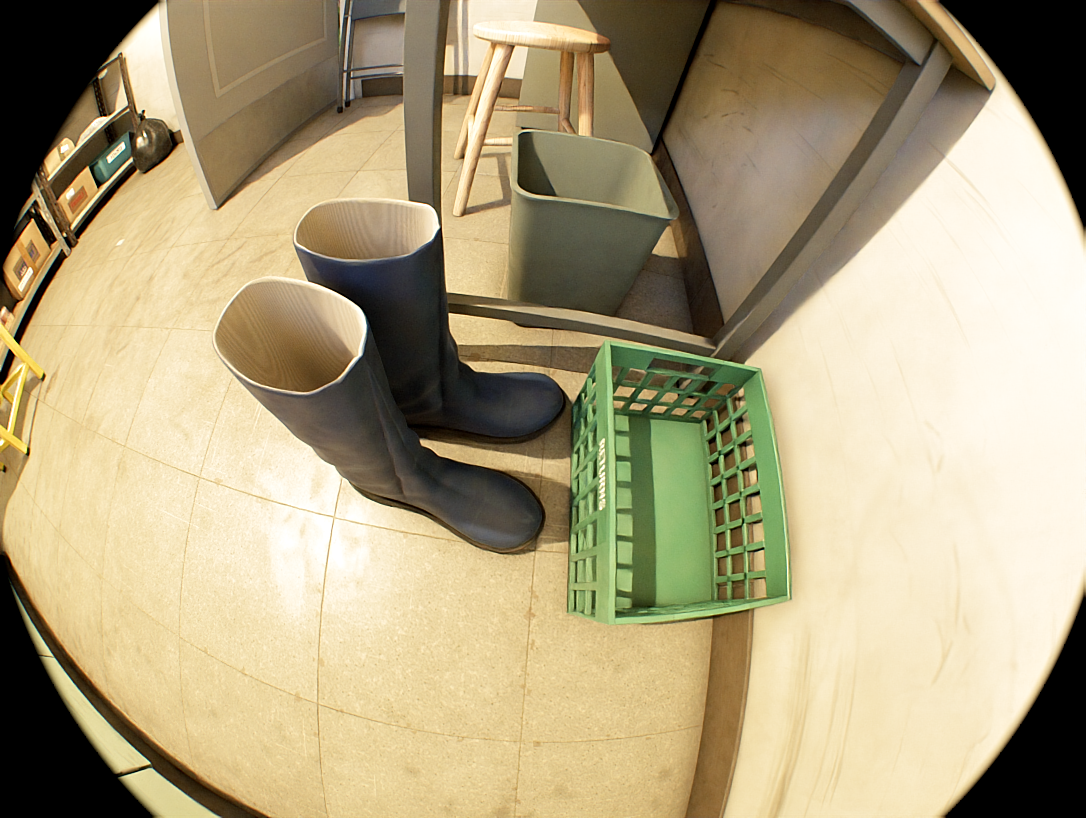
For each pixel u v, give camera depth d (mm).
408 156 297
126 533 358
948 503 183
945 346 200
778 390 478
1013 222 88
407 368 394
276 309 245
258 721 310
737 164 582
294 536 465
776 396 481
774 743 281
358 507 507
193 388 516
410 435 370
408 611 458
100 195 631
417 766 348
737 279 605
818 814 143
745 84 499
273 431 524
